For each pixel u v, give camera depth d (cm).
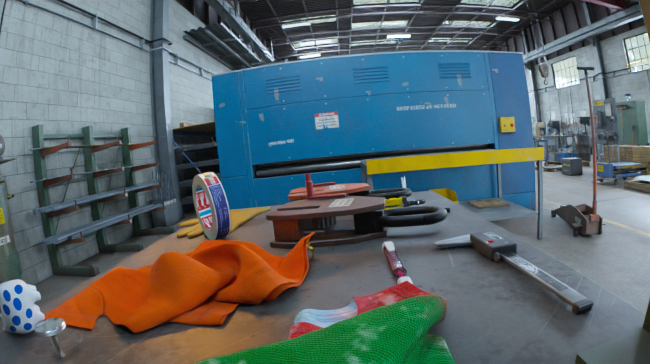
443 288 29.7
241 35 962.3
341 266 39.3
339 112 386.3
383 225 48.1
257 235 58.7
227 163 400.2
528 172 384.9
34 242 283.6
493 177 388.2
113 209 455.1
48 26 289.9
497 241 35.5
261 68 382.5
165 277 30.5
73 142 366.6
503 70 368.5
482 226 48.2
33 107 285.5
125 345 22.9
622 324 16.5
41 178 291.7
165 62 582.7
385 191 75.8
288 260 39.0
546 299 23.5
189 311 29.1
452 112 380.0
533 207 390.7
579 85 1260.5
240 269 33.4
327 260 41.9
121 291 33.9
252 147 396.2
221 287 31.9
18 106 259.6
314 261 42.1
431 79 375.6
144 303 28.4
